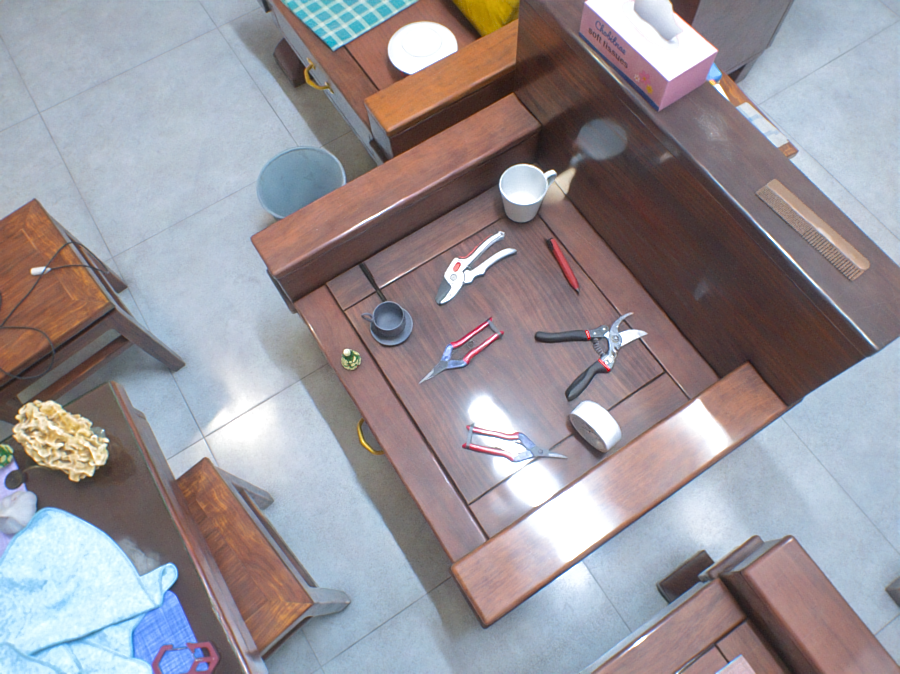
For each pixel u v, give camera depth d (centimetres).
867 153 188.6
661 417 122.0
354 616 146.6
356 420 163.3
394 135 136.1
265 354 170.4
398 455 120.6
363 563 150.8
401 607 147.1
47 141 197.8
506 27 142.5
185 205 188.0
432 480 118.8
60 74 207.4
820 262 89.8
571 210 138.9
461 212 139.5
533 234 137.1
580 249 135.4
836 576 147.1
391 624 145.8
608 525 103.6
